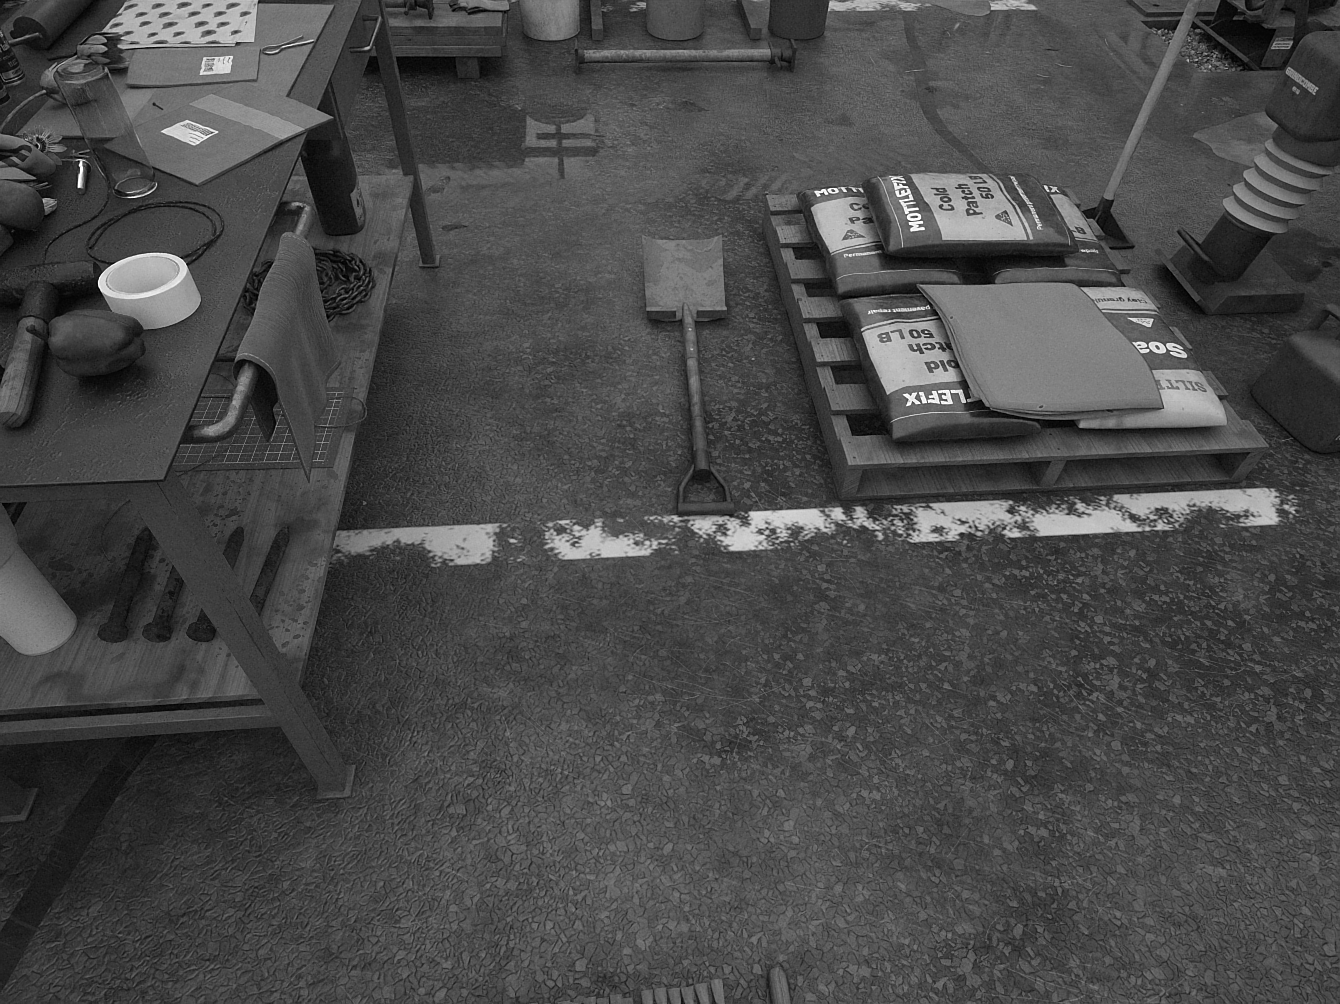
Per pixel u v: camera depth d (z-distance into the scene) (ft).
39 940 4.599
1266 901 4.904
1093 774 5.374
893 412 6.599
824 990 4.535
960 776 5.339
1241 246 8.347
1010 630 6.067
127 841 4.946
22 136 4.337
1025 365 6.889
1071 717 5.630
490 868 4.896
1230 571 6.475
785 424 7.412
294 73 5.155
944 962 4.641
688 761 5.352
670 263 8.631
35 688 4.489
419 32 11.341
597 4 13.343
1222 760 5.463
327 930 4.662
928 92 11.929
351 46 6.128
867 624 6.066
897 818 5.152
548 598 6.138
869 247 8.006
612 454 7.113
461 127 10.874
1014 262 7.953
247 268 3.845
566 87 11.738
